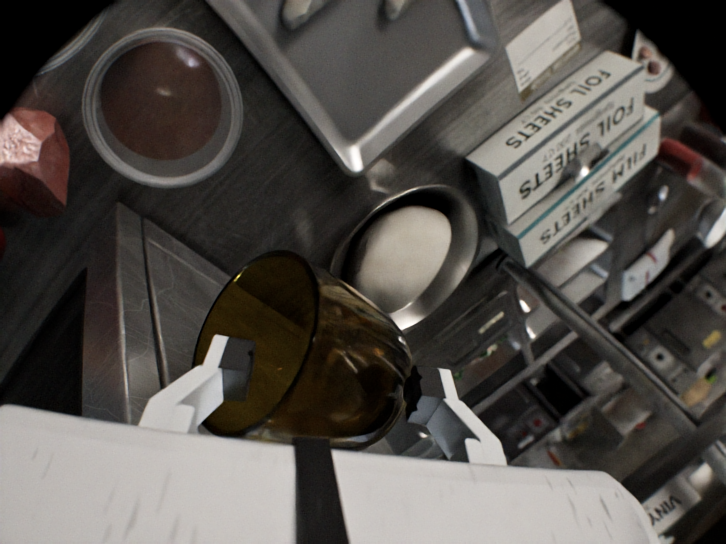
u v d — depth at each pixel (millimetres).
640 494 466
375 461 99
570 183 540
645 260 1021
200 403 118
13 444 76
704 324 2118
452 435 133
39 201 276
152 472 82
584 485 108
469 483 100
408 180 494
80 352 240
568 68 468
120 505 75
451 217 525
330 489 87
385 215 464
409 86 399
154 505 77
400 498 92
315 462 93
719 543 2124
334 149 391
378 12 329
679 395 2116
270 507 83
